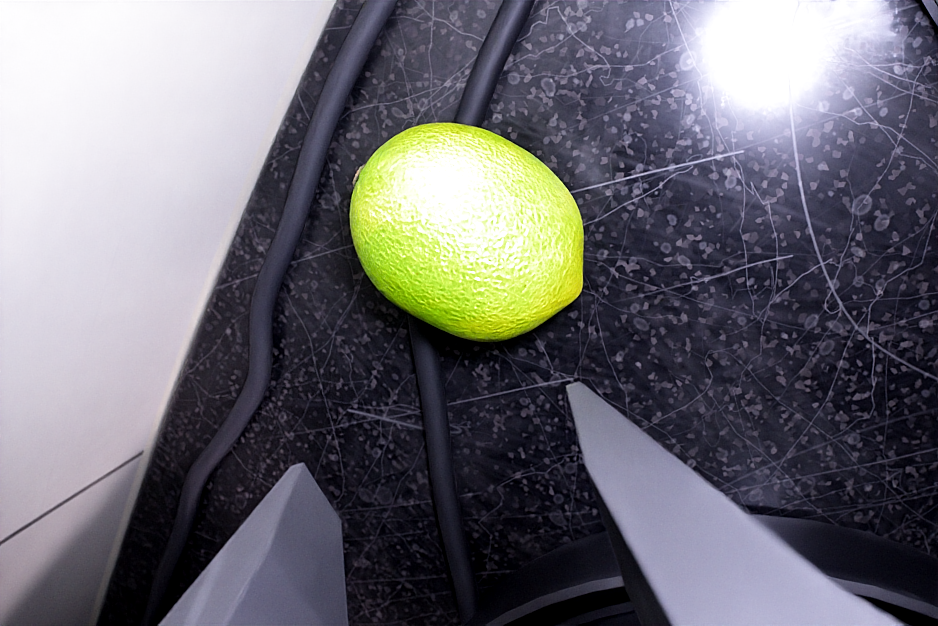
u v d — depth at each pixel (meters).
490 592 0.181
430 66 0.148
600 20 0.134
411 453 0.180
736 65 0.128
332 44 0.154
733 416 0.149
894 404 0.136
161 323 0.179
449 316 0.127
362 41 0.145
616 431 0.062
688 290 0.144
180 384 0.201
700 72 0.130
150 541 0.230
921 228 0.125
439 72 0.148
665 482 0.054
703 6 0.126
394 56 0.150
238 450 0.201
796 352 0.140
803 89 0.125
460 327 0.130
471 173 0.118
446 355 0.168
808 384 0.141
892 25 0.116
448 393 0.171
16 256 0.116
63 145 0.111
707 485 0.051
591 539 0.165
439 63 0.147
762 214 0.134
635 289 0.148
